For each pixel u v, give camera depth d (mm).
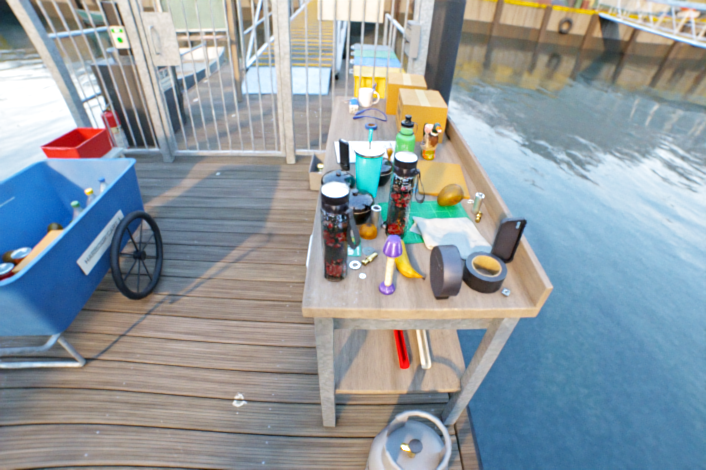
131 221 1633
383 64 3241
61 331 1271
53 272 1201
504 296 875
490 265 933
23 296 1091
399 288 881
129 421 1292
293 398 1452
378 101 2093
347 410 1426
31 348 1158
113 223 1581
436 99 1612
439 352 1323
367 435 1344
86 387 1386
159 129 2882
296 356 1623
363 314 834
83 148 2108
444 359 1298
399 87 1807
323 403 1212
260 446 1274
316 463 1242
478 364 1065
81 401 1336
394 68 3123
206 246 2200
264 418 1368
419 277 900
